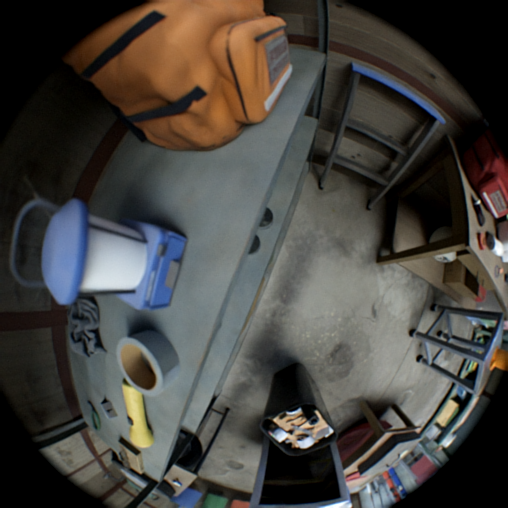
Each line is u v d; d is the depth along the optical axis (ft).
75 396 1.028
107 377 0.874
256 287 2.047
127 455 0.708
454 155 0.725
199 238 0.802
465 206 0.729
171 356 0.726
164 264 0.678
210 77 0.359
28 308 0.575
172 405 0.760
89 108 0.555
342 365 3.174
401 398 2.609
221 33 0.185
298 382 2.465
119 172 0.994
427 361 2.157
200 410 2.027
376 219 3.305
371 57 0.558
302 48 0.930
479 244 0.612
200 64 0.294
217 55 0.271
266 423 2.029
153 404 0.783
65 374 0.949
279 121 0.789
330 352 3.267
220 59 0.289
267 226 2.016
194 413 2.038
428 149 1.319
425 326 2.760
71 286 0.285
